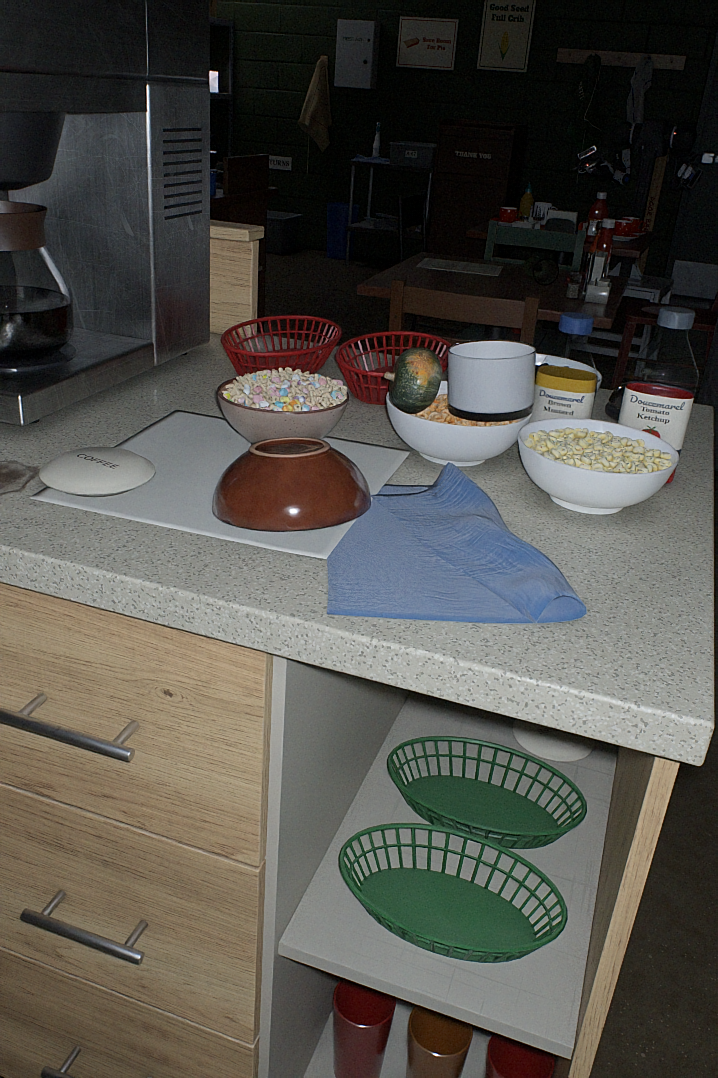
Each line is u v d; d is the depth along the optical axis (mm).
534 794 1167
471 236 4071
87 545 791
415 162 6904
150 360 1221
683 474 1047
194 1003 981
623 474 861
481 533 821
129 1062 1071
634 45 6529
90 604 771
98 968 1016
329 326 5445
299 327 5371
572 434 982
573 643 702
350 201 7160
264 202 4473
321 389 996
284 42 7325
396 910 982
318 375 1039
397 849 1066
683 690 655
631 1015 1445
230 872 878
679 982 1506
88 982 1035
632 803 811
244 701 784
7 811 958
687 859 1756
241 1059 993
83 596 770
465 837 1028
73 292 1236
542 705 660
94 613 802
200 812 858
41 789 924
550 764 1222
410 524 868
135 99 1072
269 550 806
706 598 782
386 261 7652
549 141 6967
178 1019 1003
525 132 6915
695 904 1657
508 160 6609
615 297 2859
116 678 825
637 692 649
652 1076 1356
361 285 2764
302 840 948
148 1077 1067
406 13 6943
